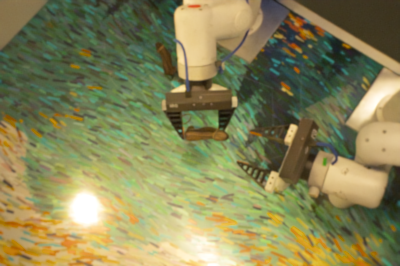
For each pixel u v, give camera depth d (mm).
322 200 1262
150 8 1431
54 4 1432
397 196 1266
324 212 1252
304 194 1266
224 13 915
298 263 1213
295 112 1335
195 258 1215
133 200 1258
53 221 1240
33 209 1249
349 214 1251
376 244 1229
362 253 1222
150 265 1209
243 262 1213
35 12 1418
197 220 1244
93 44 1393
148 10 1428
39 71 1367
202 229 1237
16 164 1285
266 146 1305
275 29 1401
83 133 1312
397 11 2331
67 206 1252
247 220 1245
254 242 1228
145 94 1348
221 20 914
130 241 1227
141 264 1210
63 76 1363
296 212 1252
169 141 1307
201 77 943
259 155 1297
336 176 908
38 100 1340
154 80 1361
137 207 1253
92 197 1260
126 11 1427
